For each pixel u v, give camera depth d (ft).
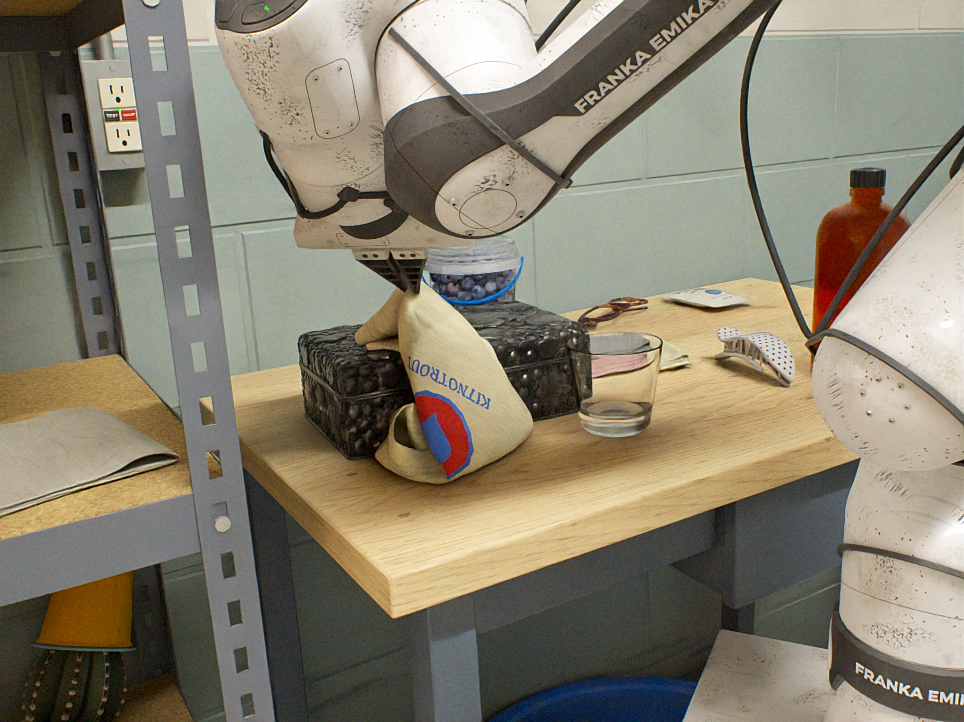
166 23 1.841
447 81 1.568
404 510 2.312
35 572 1.938
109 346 3.327
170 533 2.069
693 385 3.163
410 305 2.582
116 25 2.369
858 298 1.688
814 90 4.954
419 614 2.226
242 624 2.197
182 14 1.852
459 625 2.236
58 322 3.291
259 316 3.660
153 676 3.670
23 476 2.172
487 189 1.604
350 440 2.643
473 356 2.604
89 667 3.237
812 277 5.253
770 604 5.674
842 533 2.915
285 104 1.736
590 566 2.495
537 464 2.556
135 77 1.833
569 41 1.502
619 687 4.859
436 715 2.260
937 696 1.883
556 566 2.433
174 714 3.429
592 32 1.475
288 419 3.039
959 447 1.559
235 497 2.122
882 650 1.942
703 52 1.522
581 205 4.338
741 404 2.949
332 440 2.797
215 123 3.423
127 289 3.387
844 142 5.155
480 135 1.545
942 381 1.520
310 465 2.637
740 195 4.850
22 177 3.139
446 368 2.555
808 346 1.829
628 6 1.446
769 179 4.922
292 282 3.700
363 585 2.140
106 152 3.123
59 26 3.032
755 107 4.764
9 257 3.178
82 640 3.214
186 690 3.833
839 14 4.933
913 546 1.854
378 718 4.358
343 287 3.815
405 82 1.644
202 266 1.976
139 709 3.468
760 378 3.200
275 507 3.542
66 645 3.192
